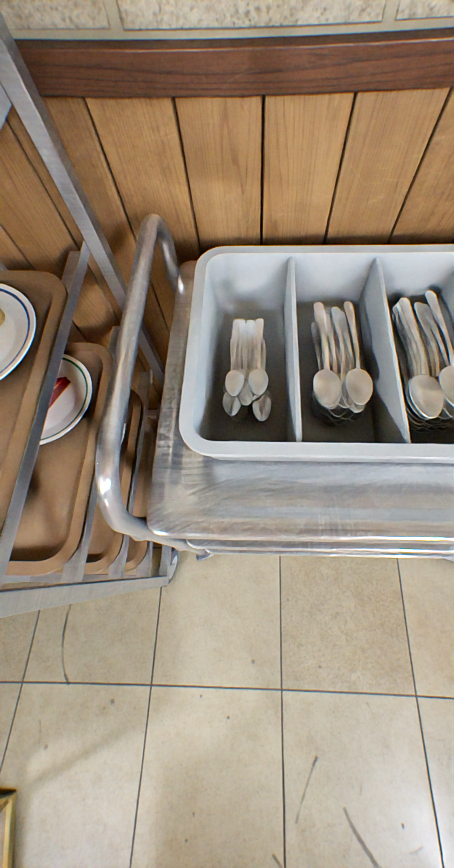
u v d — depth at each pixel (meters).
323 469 0.476
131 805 0.948
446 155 0.487
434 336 0.484
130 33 0.394
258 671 1.050
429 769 0.958
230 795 0.948
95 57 0.397
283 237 0.609
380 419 0.467
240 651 1.070
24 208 0.572
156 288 0.729
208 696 1.030
